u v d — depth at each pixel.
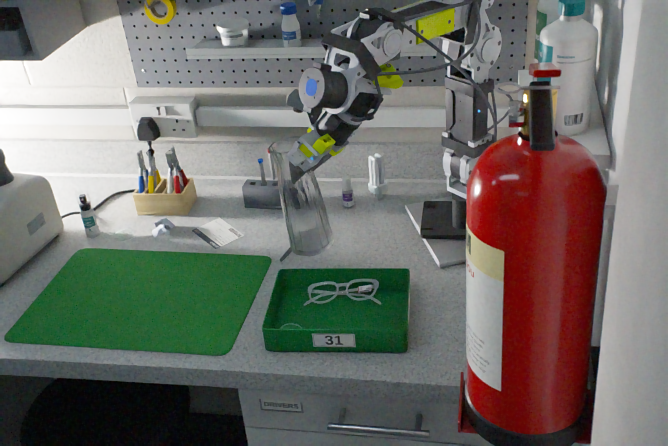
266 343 1.315
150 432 1.662
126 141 1.865
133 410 1.716
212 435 2.366
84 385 1.796
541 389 0.917
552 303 0.852
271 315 1.366
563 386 0.921
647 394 0.464
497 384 0.935
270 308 1.359
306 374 1.272
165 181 1.776
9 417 2.107
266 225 1.666
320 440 1.389
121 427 1.677
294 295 1.441
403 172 1.767
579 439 0.985
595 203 0.812
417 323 1.356
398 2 1.563
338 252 1.558
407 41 1.237
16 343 1.405
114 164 1.897
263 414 1.380
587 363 0.941
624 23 0.933
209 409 2.324
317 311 1.396
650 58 0.478
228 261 1.558
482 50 1.349
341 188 1.773
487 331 0.906
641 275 0.487
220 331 1.377
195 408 2.332
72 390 1.786
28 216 1.590
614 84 0.993
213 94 1.771
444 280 1.452
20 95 1.865
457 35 1.351
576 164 0.808
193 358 1.328
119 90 1.809
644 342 0.475
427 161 1.741
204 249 1.608
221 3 1.630
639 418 0.489
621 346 0.558
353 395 1.275
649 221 0.465
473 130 1.424
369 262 1.520
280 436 1.402
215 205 1.755
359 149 1.756
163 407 1.715
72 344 1.384
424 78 1.636
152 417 1.692
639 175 0.501
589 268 0.851
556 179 0.795
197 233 1.661
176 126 1.782
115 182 1.887
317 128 1.289
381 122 1.704
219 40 1.670
